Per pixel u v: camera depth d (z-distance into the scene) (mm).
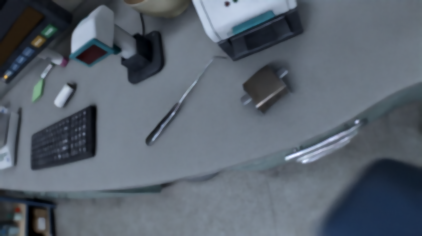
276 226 817
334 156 829
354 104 236
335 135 311
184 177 342
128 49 461
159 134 407
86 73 660
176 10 499
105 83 578
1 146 741
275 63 339
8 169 756
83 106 593
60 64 758
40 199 1949
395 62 213
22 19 470
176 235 1074
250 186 1014
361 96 233
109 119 507
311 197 797
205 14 315
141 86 494
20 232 1382
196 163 339
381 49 234
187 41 473
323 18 317
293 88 304
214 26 309
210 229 997
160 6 458
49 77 824
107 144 474
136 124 452
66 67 764
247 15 289
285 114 294
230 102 356
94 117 534
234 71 377
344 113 241
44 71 842
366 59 247
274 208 879
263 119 311
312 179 843
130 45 466
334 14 307
